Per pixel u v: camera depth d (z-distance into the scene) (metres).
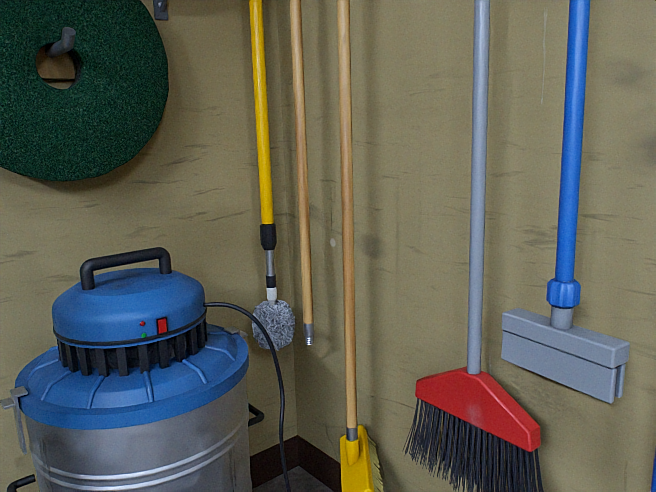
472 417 0.939
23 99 1.004
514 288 1.001
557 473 0.993
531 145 0.931
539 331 0.811
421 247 1.156
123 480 0.865
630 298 0.846
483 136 0.848
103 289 0.942
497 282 1.027
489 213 1.016
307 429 1.605
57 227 1.143
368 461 1.205
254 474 1.563
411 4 1.074
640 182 0.808
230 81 1.347
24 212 1.099
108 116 1.104
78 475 0.866
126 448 0.854
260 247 1.472
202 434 0.914
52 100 1.035
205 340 1.034
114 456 0.854
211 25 1.295
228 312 1.437
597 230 0.868
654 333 0.827
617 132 0.822
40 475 0.925
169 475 0.889
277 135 1.456
